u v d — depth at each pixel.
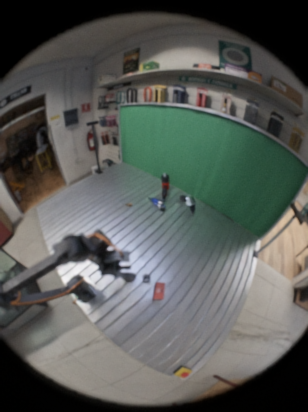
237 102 0.630
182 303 0.531
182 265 0.708
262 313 0.751
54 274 1.146
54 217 0.888
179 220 0.948
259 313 0.771
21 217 1.668
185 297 0.556
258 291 1.023
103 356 0.537
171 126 0.898
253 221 0.816
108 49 0.672
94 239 0.359
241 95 0.551
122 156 1.561
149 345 0.353
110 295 0.546
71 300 0.972
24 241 1.355
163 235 0.848
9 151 3.684
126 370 0.425
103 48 0.628
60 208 0.966
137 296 0.558
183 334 0.397
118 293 0.560
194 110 0.689
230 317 0.432
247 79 0.312
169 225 0.911
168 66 0.717
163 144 1.059
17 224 1.555
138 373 0.402
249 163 0.643
